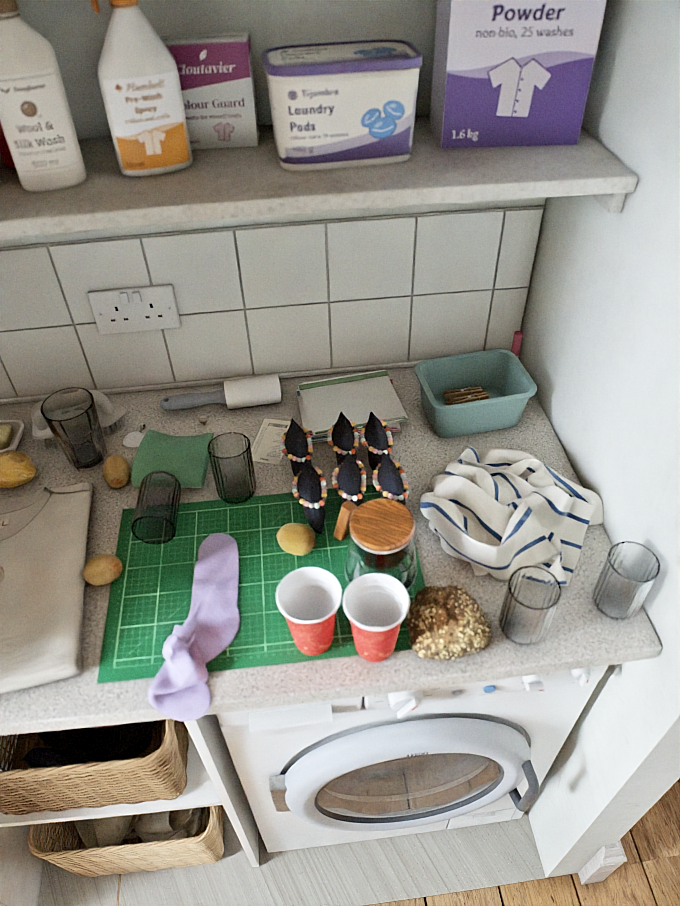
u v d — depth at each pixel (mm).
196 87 853
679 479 799
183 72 839
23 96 742
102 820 1364
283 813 1293
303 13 883
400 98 794
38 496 1075
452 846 1495
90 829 1402
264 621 906
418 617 878
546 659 858
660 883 1423
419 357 1304
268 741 1042
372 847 1499
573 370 1075
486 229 1128
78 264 1088
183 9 863
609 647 867
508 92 838
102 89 772
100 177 847
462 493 976
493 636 884
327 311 1207
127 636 894
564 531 1006
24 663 848
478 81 827
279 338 1236
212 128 890
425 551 989
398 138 830
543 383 1209
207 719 1015
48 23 854
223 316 1189
